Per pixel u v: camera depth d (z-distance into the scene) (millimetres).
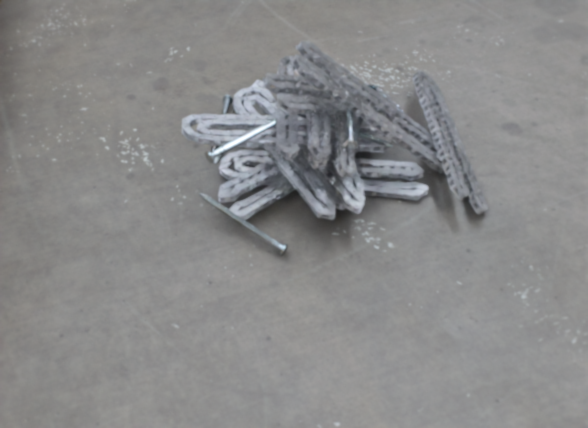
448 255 562
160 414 482
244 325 526
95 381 500
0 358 514
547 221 581
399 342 513
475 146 639
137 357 511
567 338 511
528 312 526
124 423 479
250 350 512
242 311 534
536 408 478
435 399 484
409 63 718
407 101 681
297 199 604
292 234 580
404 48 734
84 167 636
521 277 546
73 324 530
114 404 488
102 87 708
